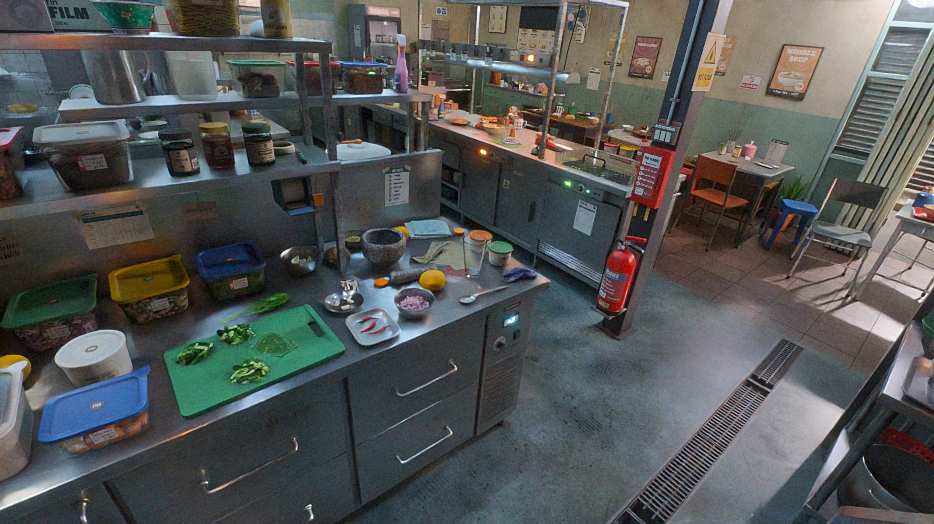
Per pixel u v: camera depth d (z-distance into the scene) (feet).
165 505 3.173
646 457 6.220
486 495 5.543
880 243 14.505
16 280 3.766
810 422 7.009
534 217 10.530
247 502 3.695
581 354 8.199
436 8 23.959
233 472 3.458
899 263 13.102
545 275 10.839
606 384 7.519
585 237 9.251
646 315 9.542
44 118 15.755
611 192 8.257
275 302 4.253
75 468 2.625
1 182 2.876
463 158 12.076
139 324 3.908
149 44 2.971
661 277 11.174
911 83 11.150
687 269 11.688
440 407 4.999
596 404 7.085
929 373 4.302
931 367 4.200
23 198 2.985
